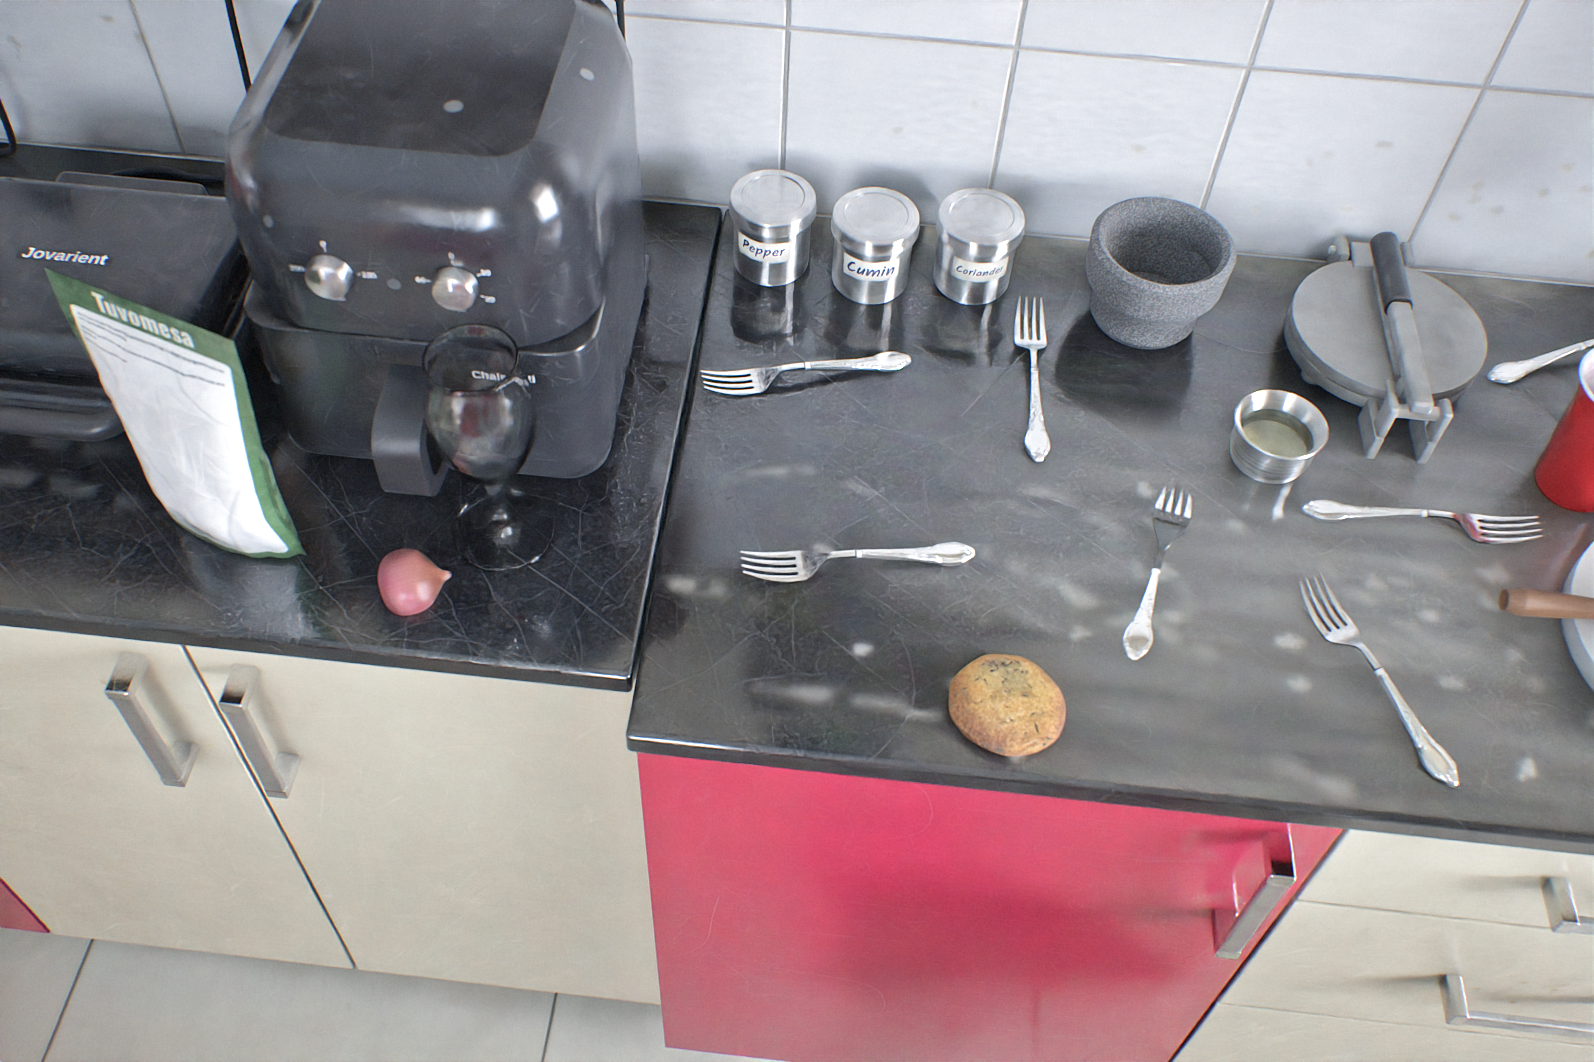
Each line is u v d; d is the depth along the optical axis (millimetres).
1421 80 1236
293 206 983
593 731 1207
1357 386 1248
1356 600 1152
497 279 1008
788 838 1215
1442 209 1338
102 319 1012
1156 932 1283
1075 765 1056
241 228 1020
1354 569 1171
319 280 1008
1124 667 1108
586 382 1098
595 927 1541
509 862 1433
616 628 1118
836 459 1228
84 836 1496
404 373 1080
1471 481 1231
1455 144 1282
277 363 1102
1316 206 1350
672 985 1515
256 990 1808
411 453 1059
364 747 1273
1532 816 1040
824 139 1350
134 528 1165
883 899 1290
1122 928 1284
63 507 1176
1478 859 1116
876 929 1344
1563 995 1296
